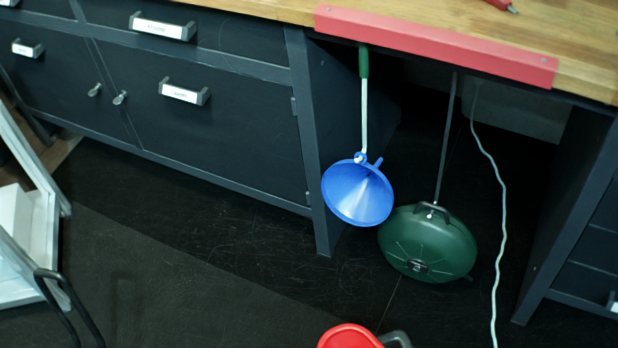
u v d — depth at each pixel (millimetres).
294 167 1220
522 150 1669
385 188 1119
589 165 854
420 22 771
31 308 1446
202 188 1687
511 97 1621
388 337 1165
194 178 1716
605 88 662
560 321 1292
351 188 1177
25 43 1370
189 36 988
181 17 1002
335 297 1410
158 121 1347
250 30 947
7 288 1324
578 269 1026
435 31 750
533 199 1545
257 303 1414
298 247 1520
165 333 1376
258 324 1374
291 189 1299
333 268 1467
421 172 1650
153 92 1253
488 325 1313
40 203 1508
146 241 1571
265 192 1369
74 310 1435
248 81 1060
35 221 1465
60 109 1580
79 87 1411
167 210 1643
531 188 1571
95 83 1351
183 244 1558
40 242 1416
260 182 1342
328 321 1364
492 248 1456
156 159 1517
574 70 682
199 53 1061
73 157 1830
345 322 1359
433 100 1845
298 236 1543
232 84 1091
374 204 1156
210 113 1209
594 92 676
